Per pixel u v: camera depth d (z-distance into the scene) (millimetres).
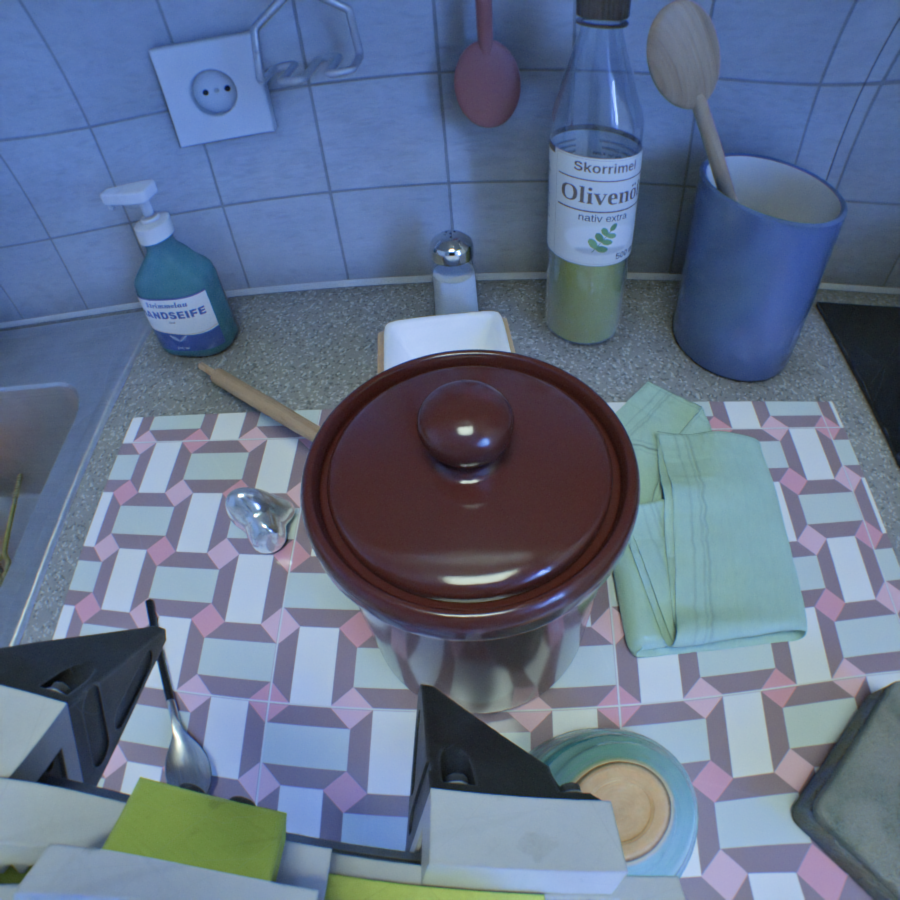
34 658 129
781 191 412
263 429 451
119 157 444
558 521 206
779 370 450
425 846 109
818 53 365
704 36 274
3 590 370
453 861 102
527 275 548
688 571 338
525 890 105
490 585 196
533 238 519
